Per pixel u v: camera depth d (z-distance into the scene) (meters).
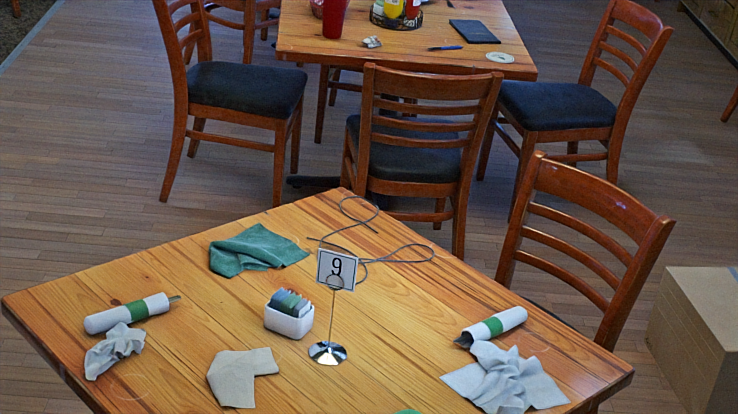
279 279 2.102
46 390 2.828
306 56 3.312
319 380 1.824
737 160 4.789
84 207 3.740
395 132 3.489
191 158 4.181
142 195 3.867
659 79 5.674
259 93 3.662
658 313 3.262
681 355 3.098
